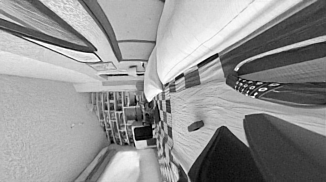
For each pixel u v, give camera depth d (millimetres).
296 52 93
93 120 2462
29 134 1430
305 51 91
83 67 1103
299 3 99
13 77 1575
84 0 359
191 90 317
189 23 109
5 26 574
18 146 1370
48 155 1489
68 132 1687
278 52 94
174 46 186
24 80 1613
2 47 823
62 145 1597
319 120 88
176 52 196
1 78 1518
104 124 2877
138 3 340
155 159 2145
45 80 1763
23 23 545
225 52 153
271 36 103
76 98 2072
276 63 99
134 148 2819
